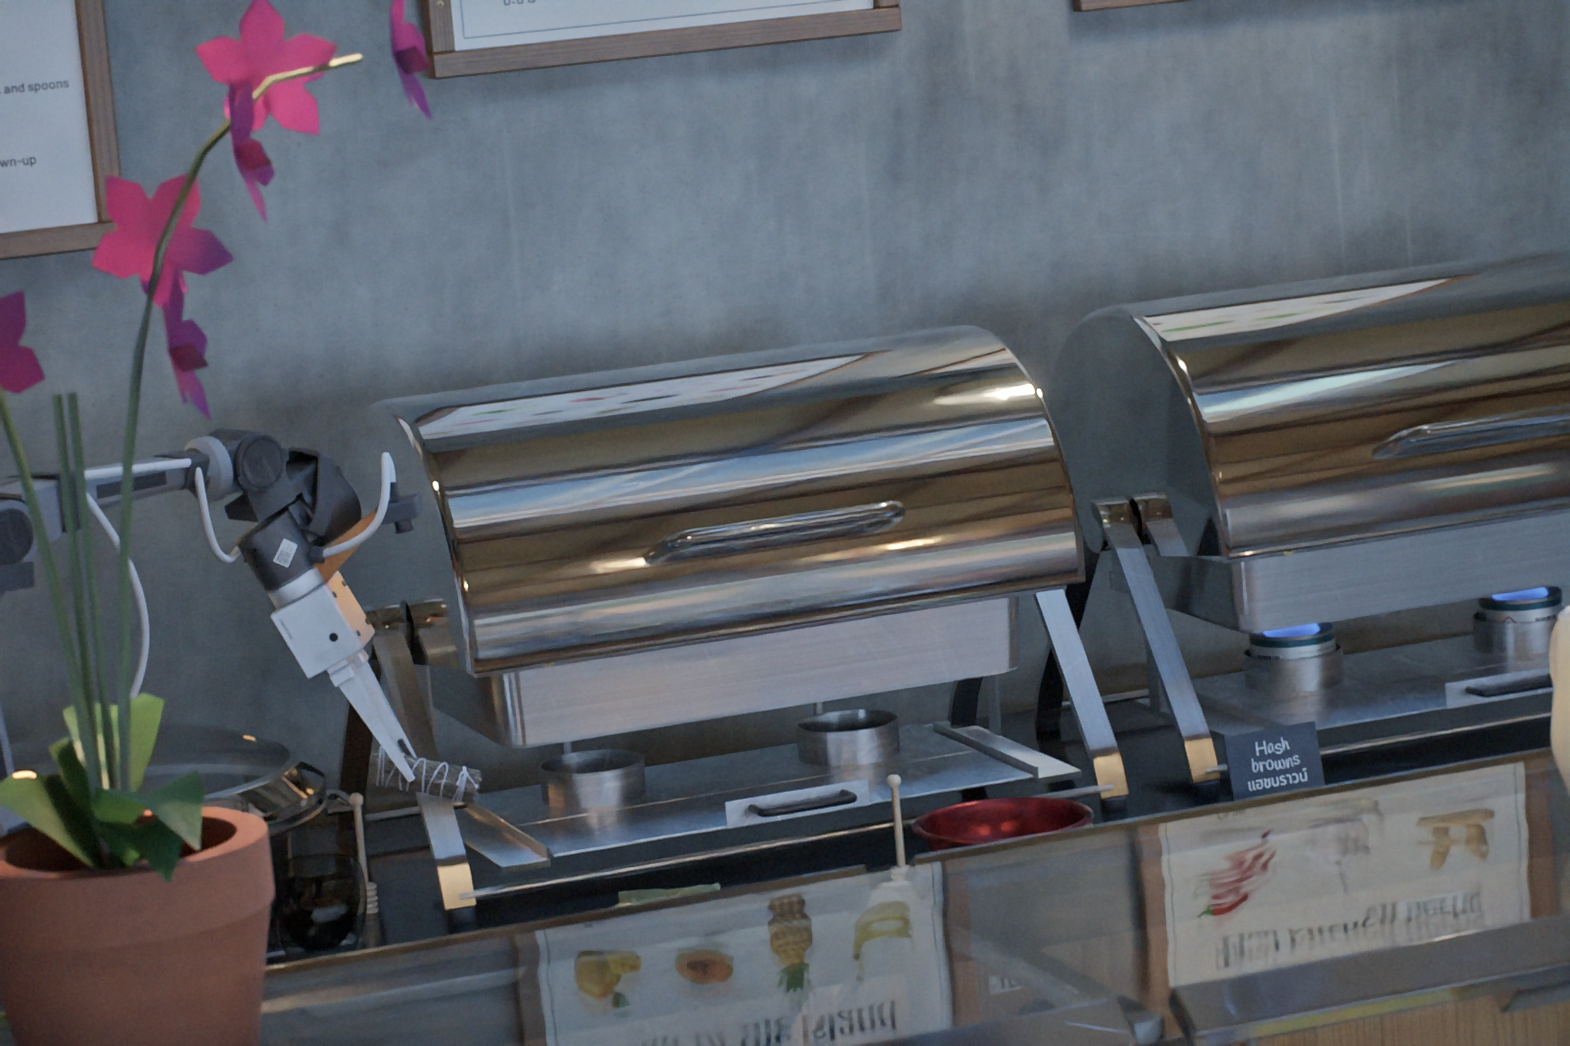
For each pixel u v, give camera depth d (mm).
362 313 4528
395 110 4515
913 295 4736
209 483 3919
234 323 4483
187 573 4497
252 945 1833
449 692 4267
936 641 4254
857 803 4194
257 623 4528
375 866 4322
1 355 1842
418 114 4524
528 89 4561
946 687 4803
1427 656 4641
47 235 4387
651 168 4618
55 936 1794
